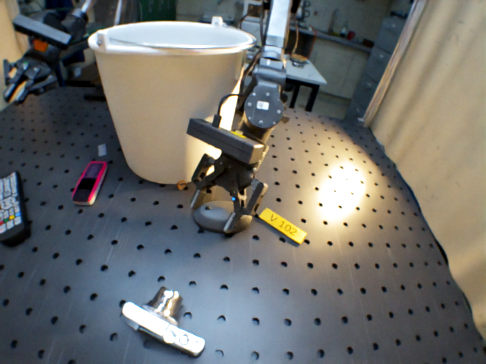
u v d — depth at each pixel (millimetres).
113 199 412
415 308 336
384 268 396
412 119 602
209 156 414
